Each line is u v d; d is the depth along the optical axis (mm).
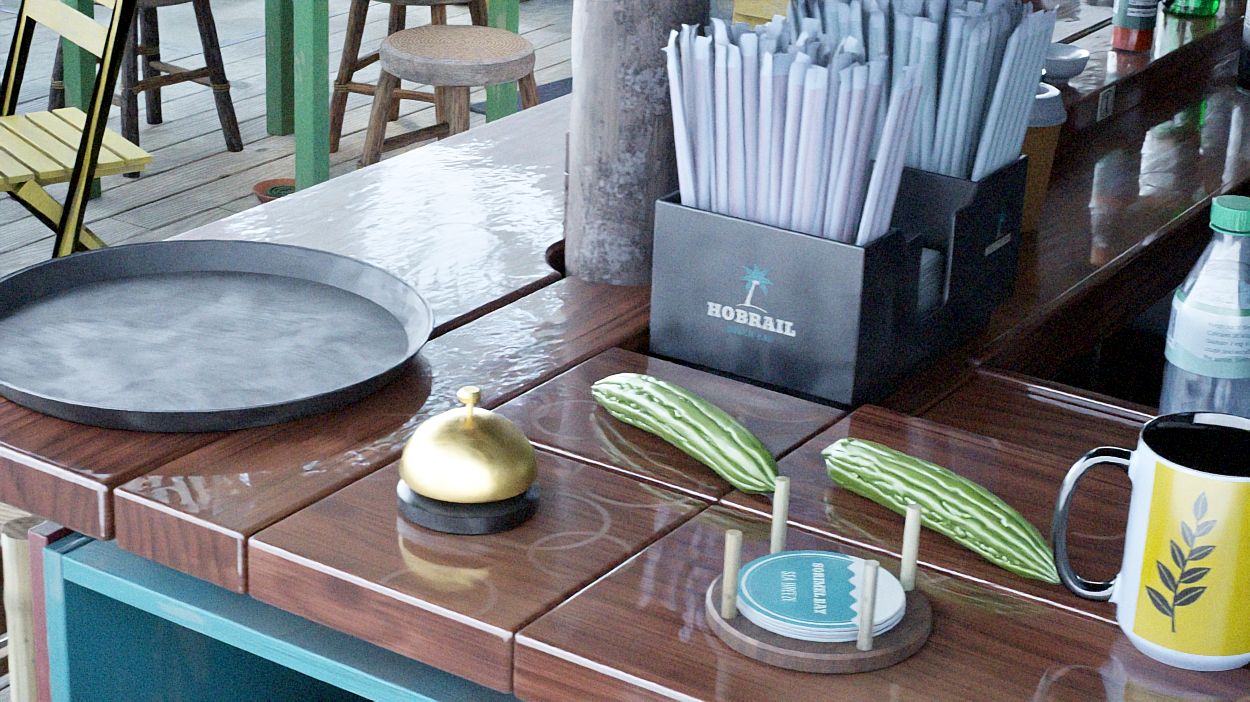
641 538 1399
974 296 1787
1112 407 1706
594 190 1796
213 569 1404
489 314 1731
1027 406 1714
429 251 1855
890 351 1673
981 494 1387
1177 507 1241
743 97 1619
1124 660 1283
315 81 5063
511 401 1583
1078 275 1984
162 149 5965
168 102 6362
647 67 1747
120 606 1614
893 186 1613
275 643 1460
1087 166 2278
